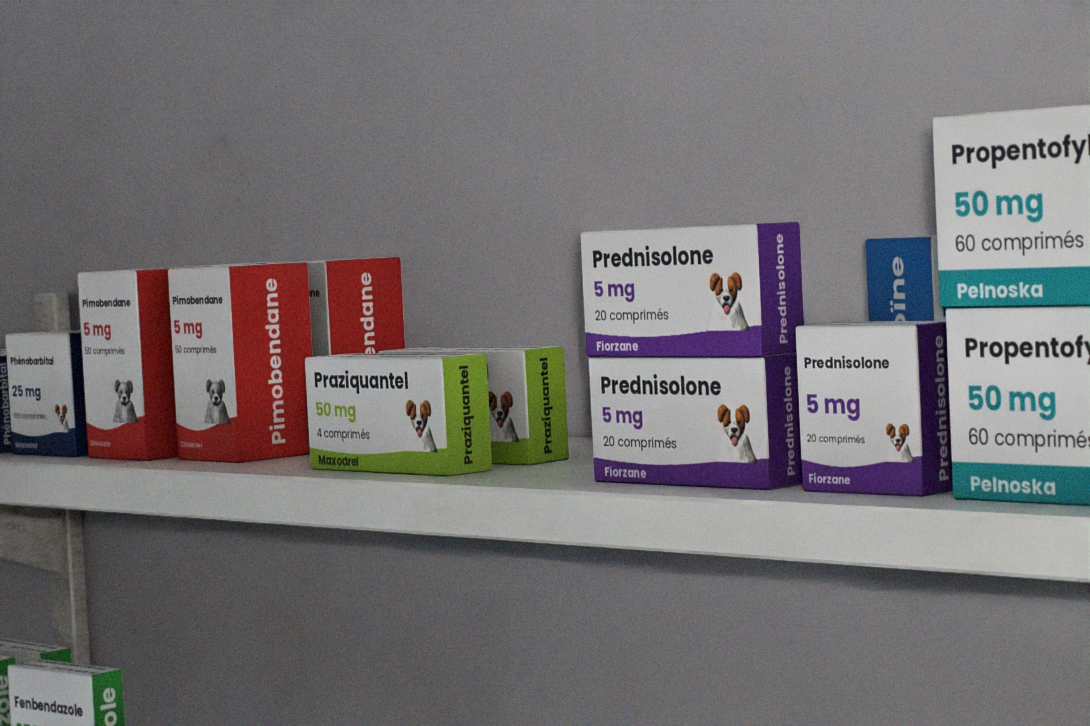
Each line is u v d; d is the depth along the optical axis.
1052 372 0.915
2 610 1.722
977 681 1.172
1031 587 1.148
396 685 1.450
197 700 1.580
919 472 0.963
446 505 1.097
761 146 1.238
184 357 1.279
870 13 1.187
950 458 0.976
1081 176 0.902
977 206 0.933
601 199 1.313
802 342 0.996
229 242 1.526
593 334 1.072
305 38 1.465
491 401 1.179
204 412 1.270
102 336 1.310
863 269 1.200
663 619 1.304
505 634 1.386
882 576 1.206
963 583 1.174
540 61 1.336
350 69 1.440
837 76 1.203
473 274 1.383
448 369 1.133
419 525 1.110
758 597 1.259
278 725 1.527
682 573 1.293
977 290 0.936
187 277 1.272
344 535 1.472
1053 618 1.141
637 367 1.056
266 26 1.488
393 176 1.421
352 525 1.141
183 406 1.282
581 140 1.320
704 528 0.996
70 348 1.334
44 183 1.653
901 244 1.057
